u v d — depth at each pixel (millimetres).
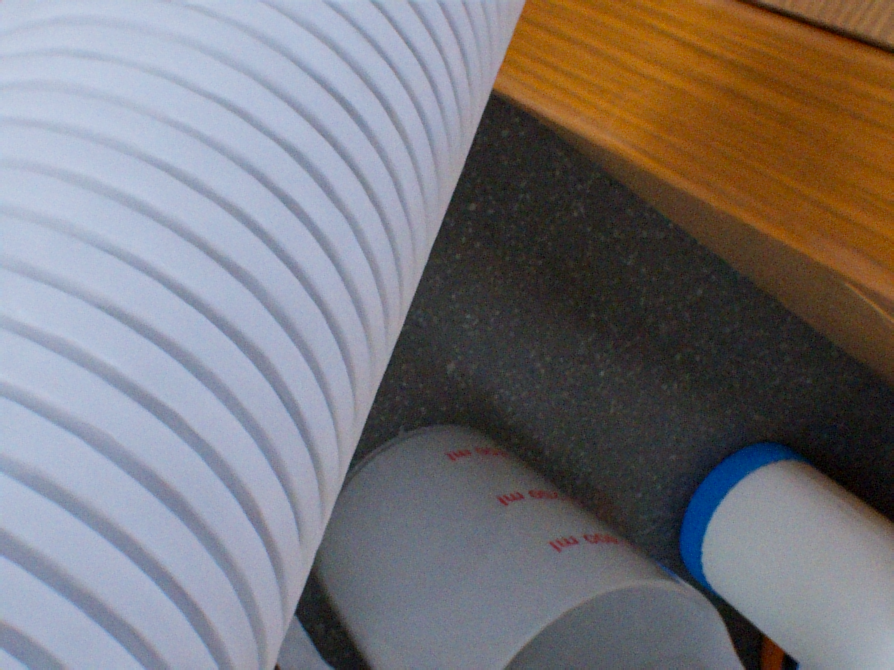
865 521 516
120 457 122
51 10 160
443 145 185
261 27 162
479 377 485
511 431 501
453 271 464
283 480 139
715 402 542
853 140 295
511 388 493
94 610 115
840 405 575
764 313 536
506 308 479
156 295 132
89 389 122
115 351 126
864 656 483
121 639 116
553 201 471
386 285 164
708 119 327
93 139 143
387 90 172
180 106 148
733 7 338
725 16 337
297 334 145
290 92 158
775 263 405
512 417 499
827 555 507
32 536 112
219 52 157
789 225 299
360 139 164
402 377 471
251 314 139
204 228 140
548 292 485
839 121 300
